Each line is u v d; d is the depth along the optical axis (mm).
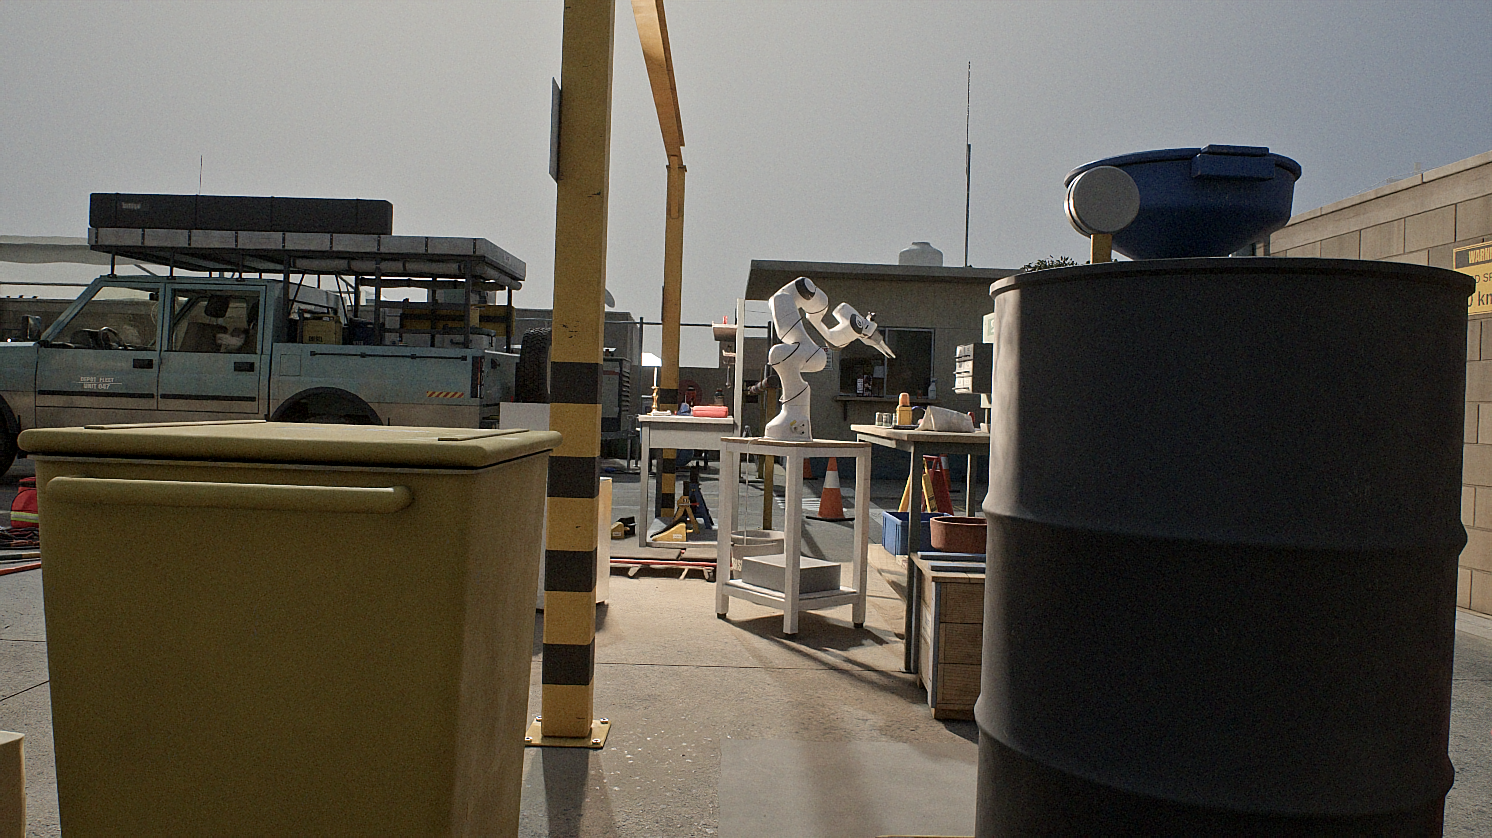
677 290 7121
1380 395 1060
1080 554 1166
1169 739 1096
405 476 1079
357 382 8340
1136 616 1117
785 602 3916
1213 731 1077
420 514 1082
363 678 1091
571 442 2628
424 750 1096
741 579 4312
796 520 3896
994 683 1310
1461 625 4455
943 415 3867
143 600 1082
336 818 1099
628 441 12810
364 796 1098
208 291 9538
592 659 2701
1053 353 1206
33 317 8124
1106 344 1146
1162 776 1099
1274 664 1061
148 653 1086
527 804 2214
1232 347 1073
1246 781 1066
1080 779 1149
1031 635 1227
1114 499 1136
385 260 8585
